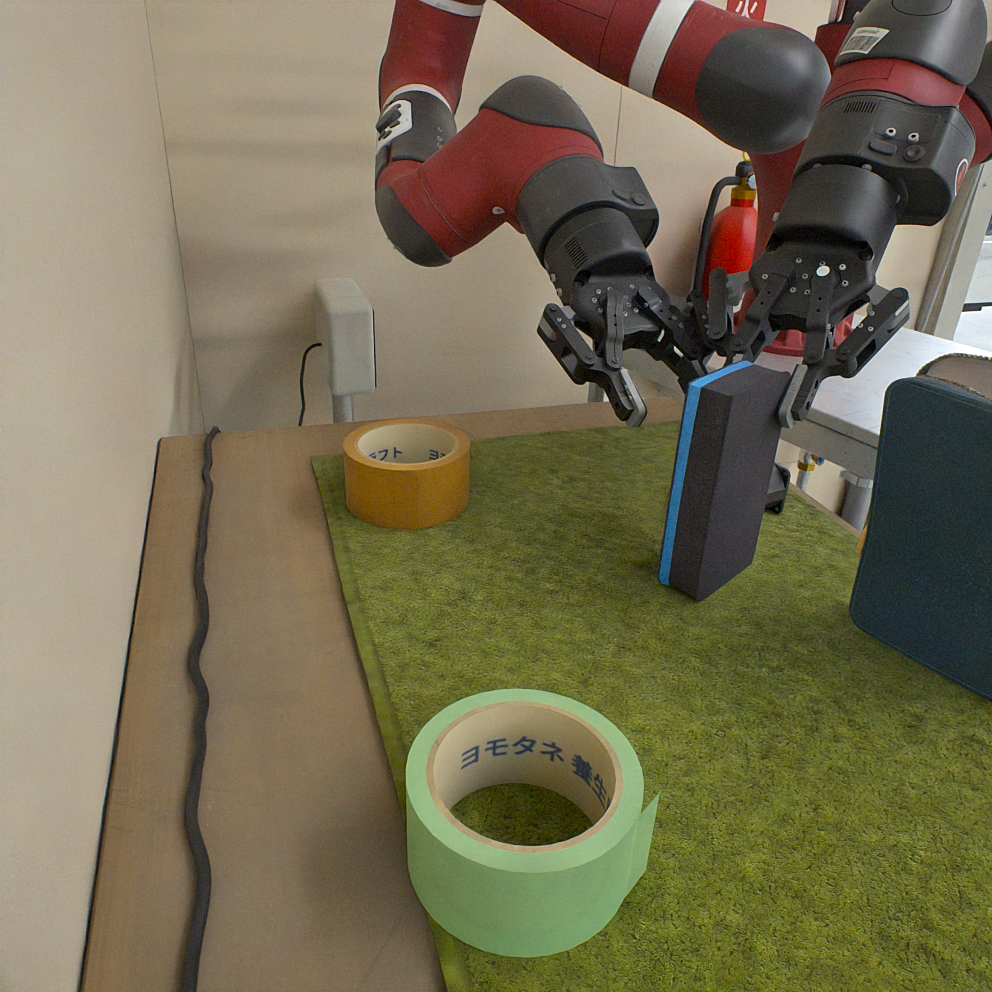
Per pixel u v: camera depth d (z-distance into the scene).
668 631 0.510
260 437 0.768
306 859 0.358
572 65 1.405
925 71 0.532
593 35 0.880
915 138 0.515
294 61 1.279
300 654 0.484
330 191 1.381
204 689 0.446
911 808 0.390
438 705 0.443
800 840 0.371
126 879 0.346
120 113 0.749
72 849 0.323
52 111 0.443
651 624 0.516
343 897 0.342
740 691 0.462
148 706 0.440
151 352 0.786
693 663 0.483
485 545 0.597
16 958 0.249
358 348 1.285
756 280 0.555
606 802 0.355
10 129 0.350
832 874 0.356
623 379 0.558
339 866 0.356
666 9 0.852
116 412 0.544
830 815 0.384
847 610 0.537
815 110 0.864
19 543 0.298
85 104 0.557
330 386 1.309
